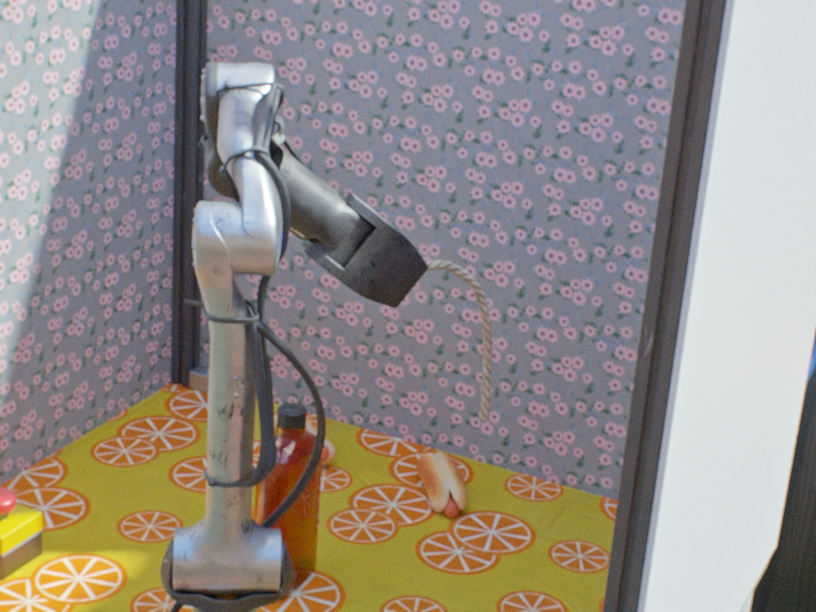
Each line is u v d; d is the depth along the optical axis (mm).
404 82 1885
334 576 1718
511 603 1692
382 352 2020
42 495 1841
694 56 1105
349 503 1875
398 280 1676
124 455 1950
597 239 1834
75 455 1941
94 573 1689
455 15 1828
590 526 1864
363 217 1638
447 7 1829
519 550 1799
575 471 1944
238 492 1478
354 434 2052
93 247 1920
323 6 1903
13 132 1732
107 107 1881
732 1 1076
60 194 1835
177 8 1964
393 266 1664
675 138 1125
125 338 2031
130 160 1950
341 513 1851
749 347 1413
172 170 2043
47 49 1753
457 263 1929
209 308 1397
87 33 1813
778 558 2741
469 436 1999
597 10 1748
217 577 1504
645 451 1221
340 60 1915
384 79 1896
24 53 1719
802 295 1617
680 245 1148
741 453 1499
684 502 1304
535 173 1844
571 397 1915
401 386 2023
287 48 1944
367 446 2021
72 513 1806
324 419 1498
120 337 2020
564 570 1765
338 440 2032
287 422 1612
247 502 1492
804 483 2675
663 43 1725
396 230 1650
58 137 1807
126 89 1908
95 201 1902
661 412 1197
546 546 1812
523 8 1787
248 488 1486
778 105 1288
